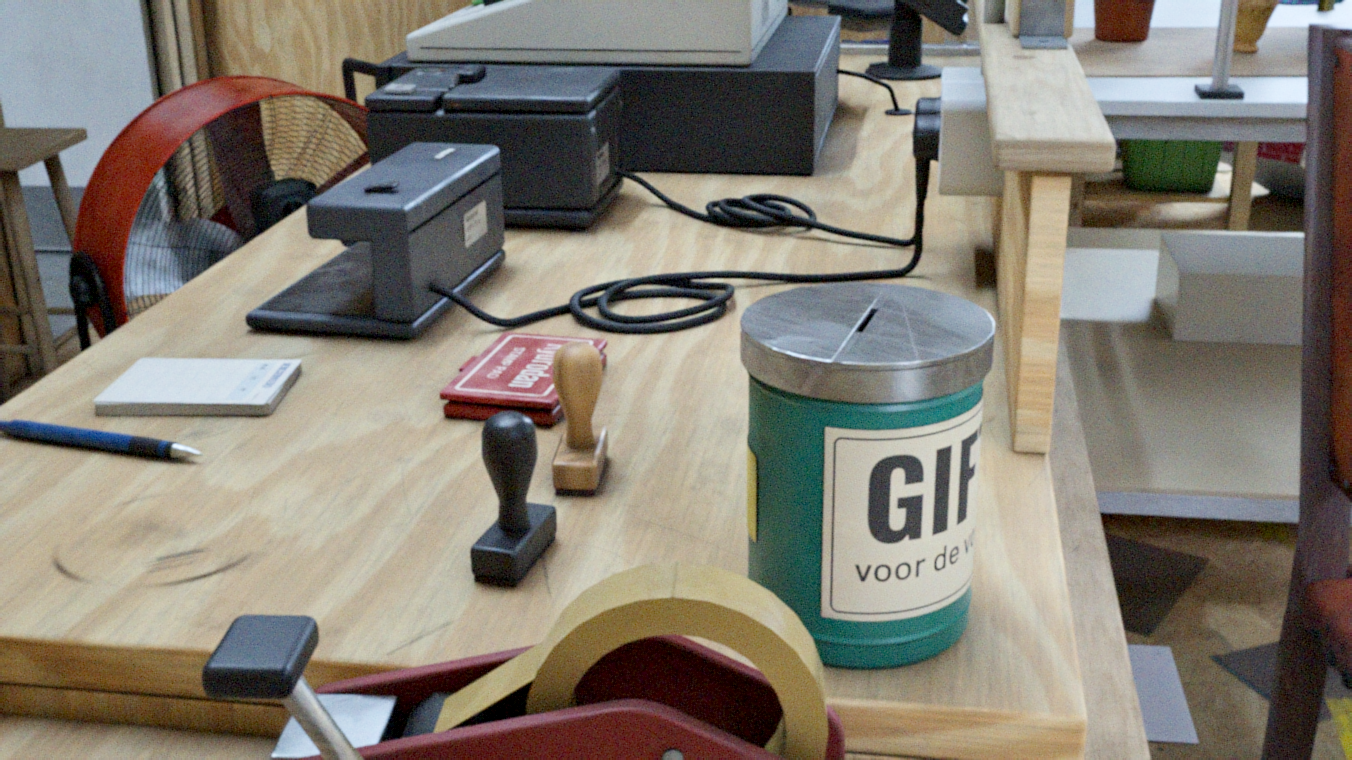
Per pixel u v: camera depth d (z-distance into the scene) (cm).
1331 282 162.4
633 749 51.6
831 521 62.5
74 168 441.1
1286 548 267.9
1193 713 221.2
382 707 56.2
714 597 51.5
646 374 97.9
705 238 127.0
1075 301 322.9
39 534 78.0
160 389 94.2
